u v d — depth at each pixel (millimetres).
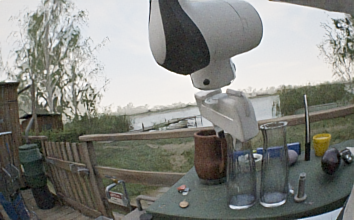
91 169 1225
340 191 252
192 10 196
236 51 245
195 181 629
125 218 791
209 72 328
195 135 604
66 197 1529
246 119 298
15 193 882
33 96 1804
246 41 237
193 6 199
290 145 643
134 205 1105
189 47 198
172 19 190
